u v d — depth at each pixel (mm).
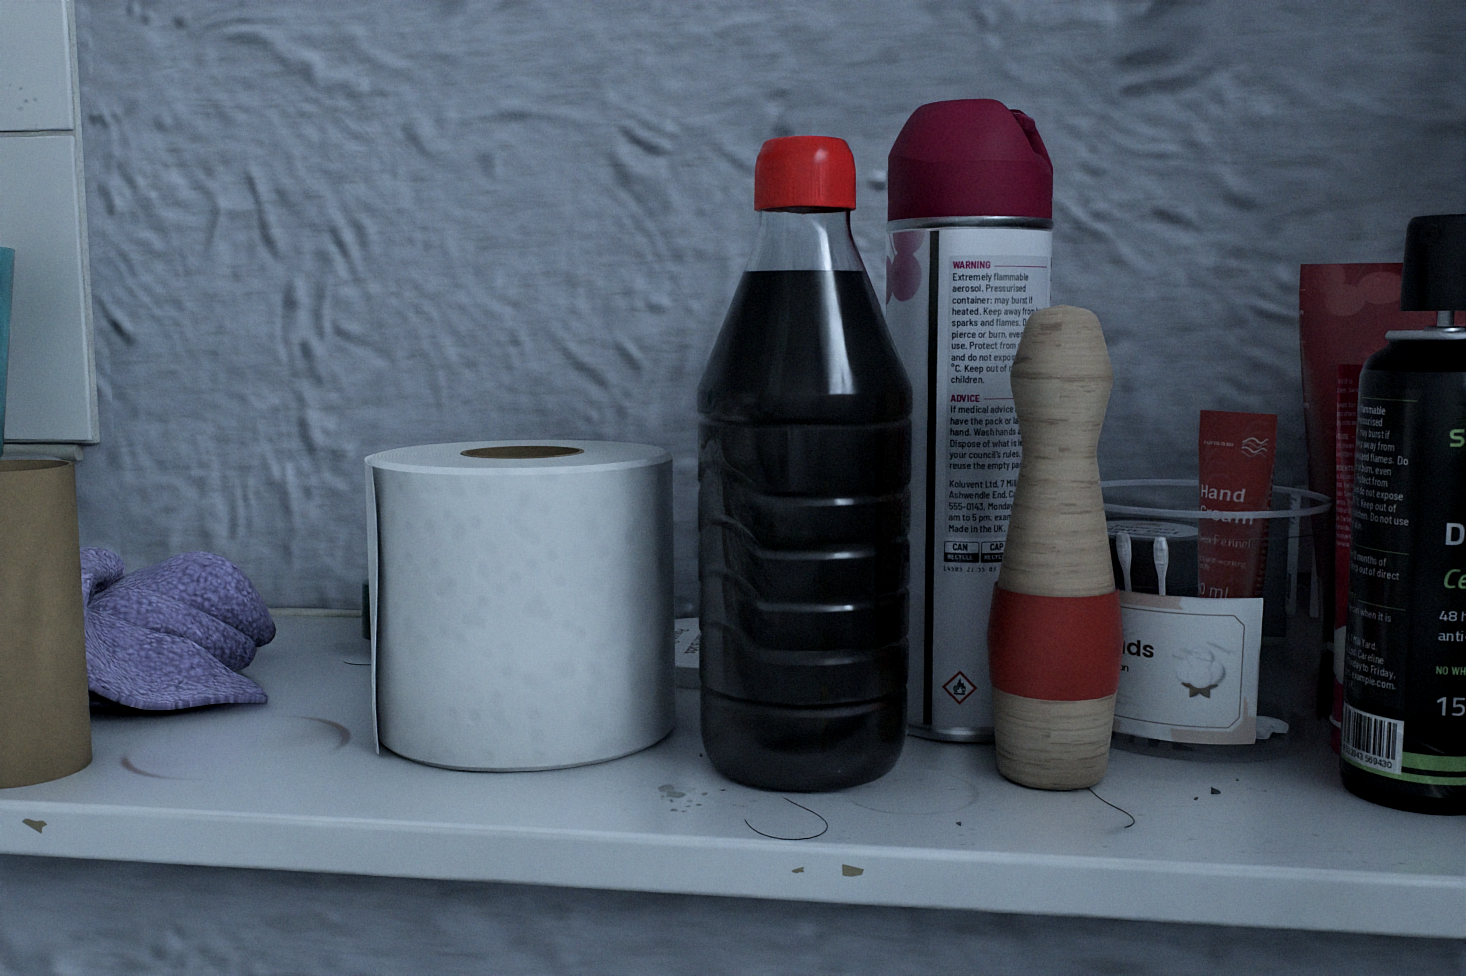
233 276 681
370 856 410
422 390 674
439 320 669
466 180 658
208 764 462
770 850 392
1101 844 389
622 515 456
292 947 449
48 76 677
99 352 698
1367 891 369
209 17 667
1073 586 423
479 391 670
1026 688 428
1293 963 401
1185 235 613
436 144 657
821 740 424
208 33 668
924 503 476
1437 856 380
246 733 496
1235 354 616
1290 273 608
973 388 466
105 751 476
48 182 684
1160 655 458
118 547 709
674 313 651
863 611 423
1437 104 591
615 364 658
